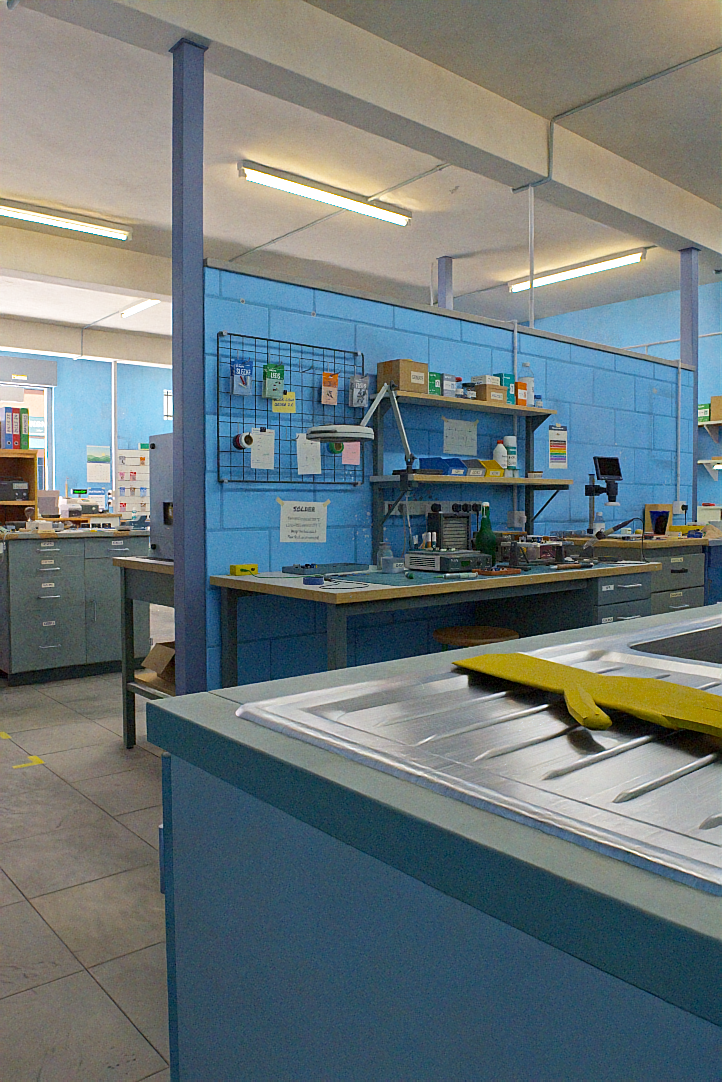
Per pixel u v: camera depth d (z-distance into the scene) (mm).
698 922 267
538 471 3634
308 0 2841
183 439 2669
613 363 4247
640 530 4079
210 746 507
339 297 3055
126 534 4813
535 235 5436
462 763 432
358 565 2897
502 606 3349
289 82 2900
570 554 3677
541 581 2770
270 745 472
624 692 549
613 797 396
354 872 402
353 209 4736
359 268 6229
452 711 565
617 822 348
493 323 3603
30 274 5335
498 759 458
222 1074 515
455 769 422
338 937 413
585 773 432
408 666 703
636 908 278
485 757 460
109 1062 1430
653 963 272
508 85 3445
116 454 8674
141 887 2121
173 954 568
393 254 5875
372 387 3176
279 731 500
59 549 4572
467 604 3569
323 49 2906
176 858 553
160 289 5897
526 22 2971
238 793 486
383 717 550
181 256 2647
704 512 6470
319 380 3008
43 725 3690
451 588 2484
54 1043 1479
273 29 2764
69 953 1793
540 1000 313
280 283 2883
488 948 334
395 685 619
